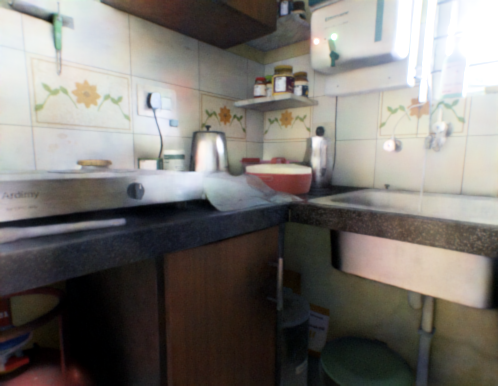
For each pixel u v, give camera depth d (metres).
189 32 1.157
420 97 1.092
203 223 0.584
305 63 1.387
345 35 1.019
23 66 0.815
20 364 0.584
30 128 0.838
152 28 1.077
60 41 0.853
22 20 0.805
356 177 1.274
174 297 0.566
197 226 0.574
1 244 0.397
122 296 0.663
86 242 0.425
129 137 1.053
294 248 1.527
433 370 1.142
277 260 0.809
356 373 0.848
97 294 0.767
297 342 1.039
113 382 0.747
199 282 0.609
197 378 0.630
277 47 1.467
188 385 0.613
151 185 0.610
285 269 1.465
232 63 1.382
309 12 1.353
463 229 0.547
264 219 0.727
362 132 1.239
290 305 1.108
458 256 0.635
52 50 0.860
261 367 0.801
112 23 0.974
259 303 0.767
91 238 0.430
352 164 1.280
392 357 0.918
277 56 1.490
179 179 0.659
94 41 0.939
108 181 0.544
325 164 1.142
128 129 1.047
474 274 0.621
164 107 1.129
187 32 1.157
